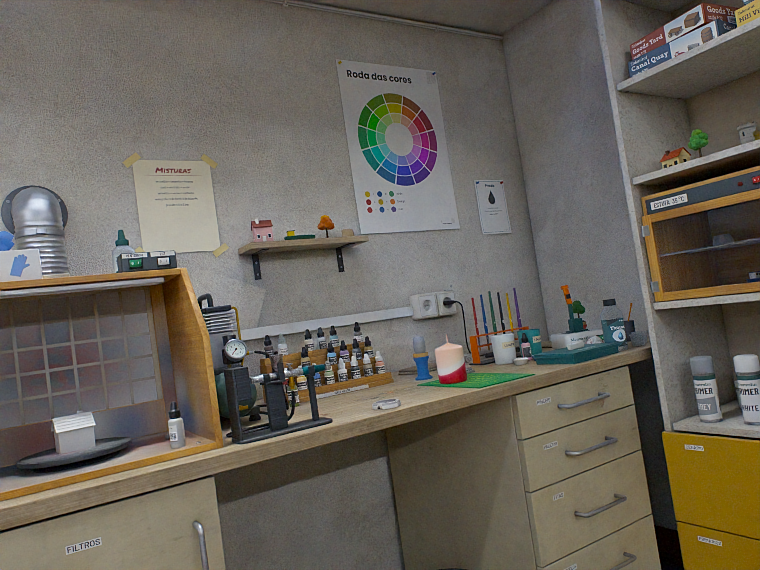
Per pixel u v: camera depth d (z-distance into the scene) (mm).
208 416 1065
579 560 1411
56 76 1530
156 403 1248
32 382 1147
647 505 1562
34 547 854
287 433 1087
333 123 1947
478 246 2212
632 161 1608
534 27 2256
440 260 2111
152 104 1649
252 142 1791
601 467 1488
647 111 1672
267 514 1682
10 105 1468
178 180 1657
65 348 1183
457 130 2225
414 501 1770
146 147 1627
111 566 902
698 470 1484
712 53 1429
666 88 1649
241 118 1781
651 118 1678
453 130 2215
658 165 1669
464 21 2239
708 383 1514
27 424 1133
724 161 1439
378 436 1897
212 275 1680
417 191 2089
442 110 2198
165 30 1692
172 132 1669
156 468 947
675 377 1595
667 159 1600
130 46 1636
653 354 1581
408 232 2052
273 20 1876
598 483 1476
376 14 2077
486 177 2274
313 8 1951
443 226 2128
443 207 2140
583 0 2063
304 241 1715
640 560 1523
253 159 1786
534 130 2304
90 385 1198
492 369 1627
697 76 1584
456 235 2163
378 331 1943
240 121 1778
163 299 1280
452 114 2222
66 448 1017
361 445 1862
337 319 1852
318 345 1679
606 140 2038
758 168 1348
